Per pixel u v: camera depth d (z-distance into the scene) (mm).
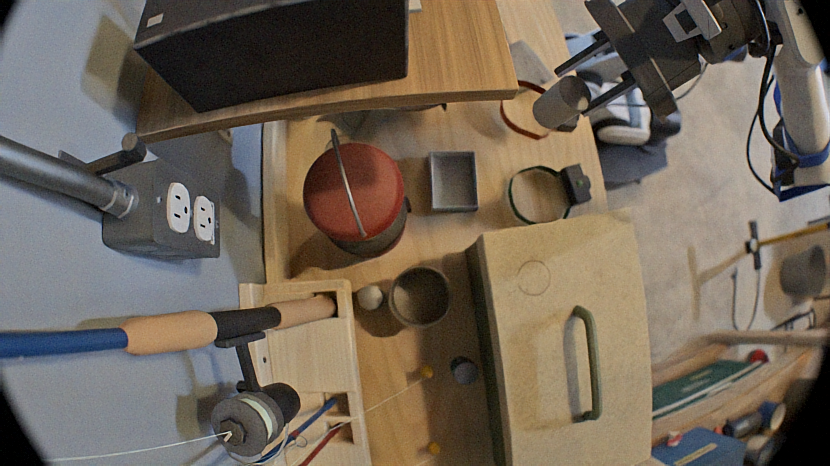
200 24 168
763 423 618
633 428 411
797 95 228
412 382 582
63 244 168
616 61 892
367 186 417
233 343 255
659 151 1361
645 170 1365
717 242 1474
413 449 557
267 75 230
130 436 189
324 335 477
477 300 564
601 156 1374
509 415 422
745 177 1543
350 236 420
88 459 137
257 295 466
